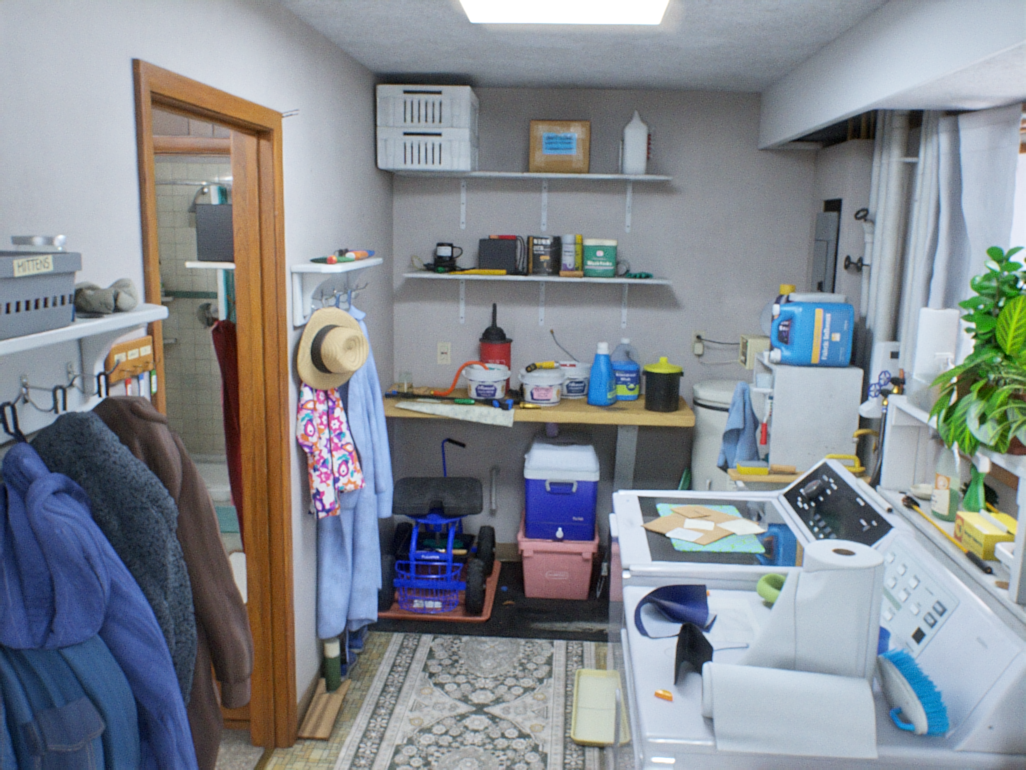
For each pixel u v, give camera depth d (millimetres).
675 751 1604
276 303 2865
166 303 6525
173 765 1397
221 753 3104
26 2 1531
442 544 4485
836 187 4085
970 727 1576
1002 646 1621
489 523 4900
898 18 2529
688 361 4679
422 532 4581
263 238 2825
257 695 3110
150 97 1962
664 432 4753
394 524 4933
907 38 2454
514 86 4424
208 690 1775
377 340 4360
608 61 3687
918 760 1579
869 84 2765
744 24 2959
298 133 3033
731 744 1585
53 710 1278
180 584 1586
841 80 3065
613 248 4354
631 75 4020
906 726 1607
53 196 1629
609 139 4503
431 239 4644
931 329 2745
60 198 1651
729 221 4540
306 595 3304
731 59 3582
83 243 1733
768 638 1711
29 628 1252
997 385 2270
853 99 2923
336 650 3501
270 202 2804
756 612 2128
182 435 6697
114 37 1823
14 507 1274
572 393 4543
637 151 4263
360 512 3398
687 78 4067
